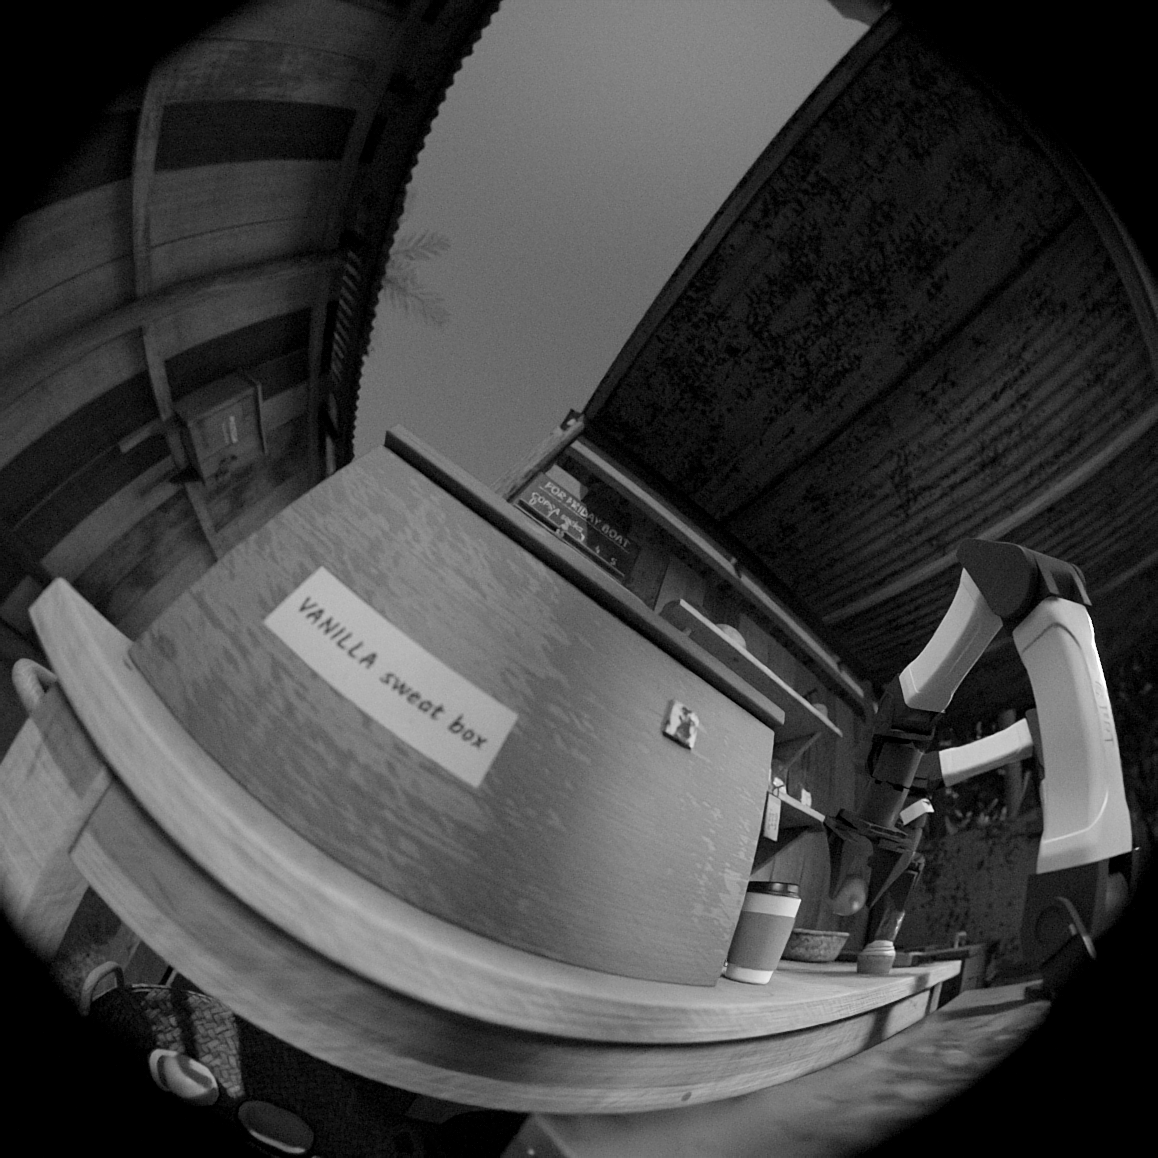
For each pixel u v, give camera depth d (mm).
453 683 214
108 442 768
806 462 1300
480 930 141
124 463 904
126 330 553
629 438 1680
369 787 161
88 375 525
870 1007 120
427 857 154
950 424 883
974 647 240
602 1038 88
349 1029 71
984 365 669
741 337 1135
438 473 289
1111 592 577
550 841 187
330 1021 70
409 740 185
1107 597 611
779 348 1091
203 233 611
